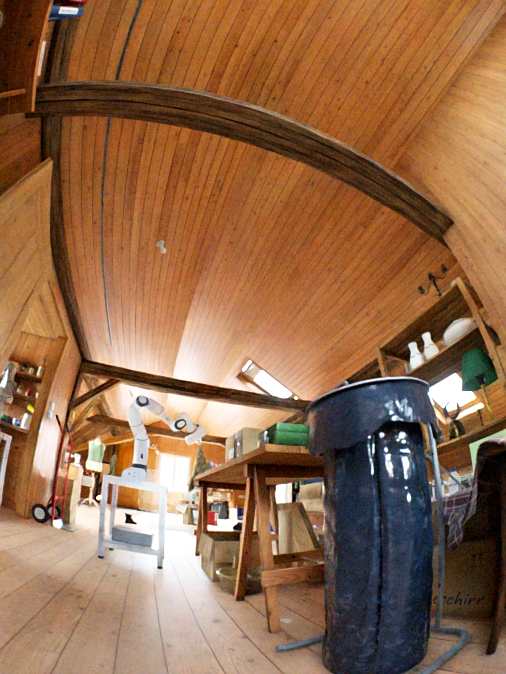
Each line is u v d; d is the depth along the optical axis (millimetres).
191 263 3184
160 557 1394
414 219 1396
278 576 770
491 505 565
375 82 1371
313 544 1745
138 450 1867
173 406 7695
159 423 8714
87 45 630
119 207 1969
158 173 1889
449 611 431
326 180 2324
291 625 651
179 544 2391
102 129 1269
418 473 543
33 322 2808
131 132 1422
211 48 1043
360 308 3222
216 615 741
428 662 225
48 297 2017
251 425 6824
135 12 557
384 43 1007
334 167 1188
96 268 2394
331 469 667
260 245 3072
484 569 420
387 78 1308
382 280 2832
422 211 1336
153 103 866
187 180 2115
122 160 1595
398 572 411
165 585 1043
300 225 2817
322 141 1069
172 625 594
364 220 2513
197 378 6053
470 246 1234
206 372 5794
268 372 5029
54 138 1057
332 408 675
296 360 4434
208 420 8191
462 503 635
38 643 205
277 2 751
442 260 2283
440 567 495
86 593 664
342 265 2996
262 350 4724
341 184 2344
